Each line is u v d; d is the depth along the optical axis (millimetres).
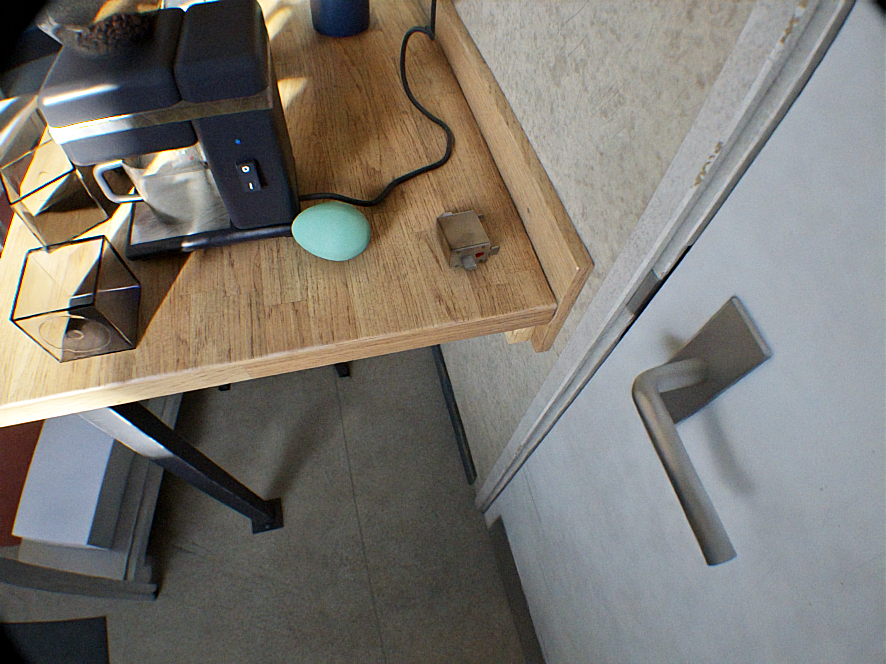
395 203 544
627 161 367
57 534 883
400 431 1339
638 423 428
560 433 616
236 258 484
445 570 1170
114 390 409
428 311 474
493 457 999
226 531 1159
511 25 514
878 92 174
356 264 494
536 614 899
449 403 1339
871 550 217
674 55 290
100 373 406
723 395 315
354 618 1094
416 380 1423
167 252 463
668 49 293
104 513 953
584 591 631
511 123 544
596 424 511
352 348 459
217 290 462
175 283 461
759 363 274
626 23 327
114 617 1023
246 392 1351
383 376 1419
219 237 470
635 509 460
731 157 265
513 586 1045
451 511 1243
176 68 319
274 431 1303
